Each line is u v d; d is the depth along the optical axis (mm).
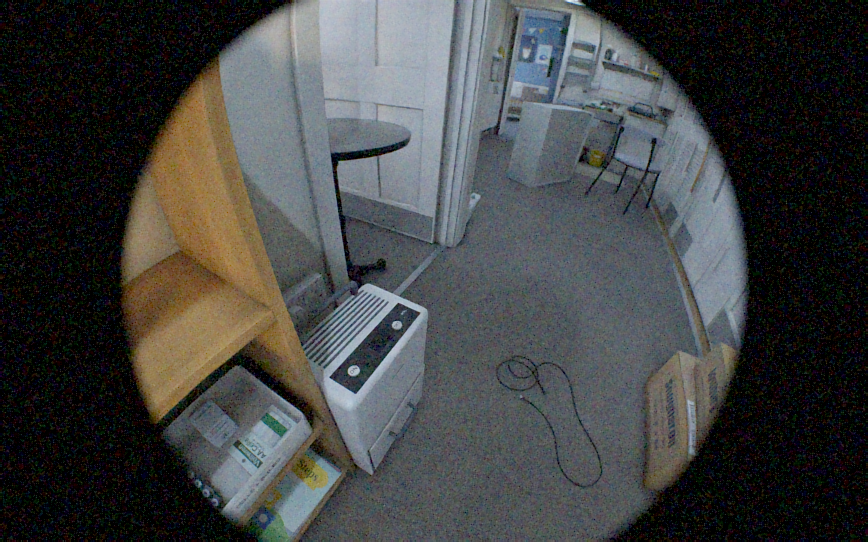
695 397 768
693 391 786
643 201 2881
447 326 1259
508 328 1279
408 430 894
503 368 1109
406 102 1340
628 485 772
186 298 312
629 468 817
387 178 1663
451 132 1371
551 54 5570
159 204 335
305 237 659
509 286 1518
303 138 543
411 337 620
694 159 2084
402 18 1116
